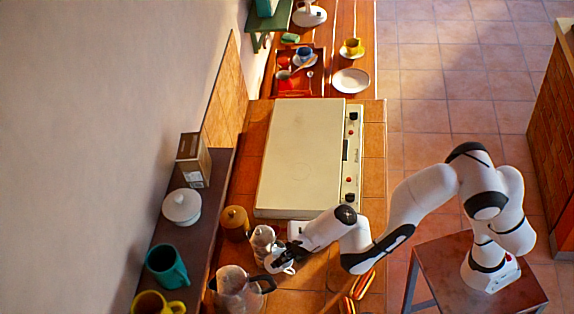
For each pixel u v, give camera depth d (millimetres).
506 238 1462
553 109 2666
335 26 2962
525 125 3232
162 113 1405
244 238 1881
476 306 1724
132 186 1231
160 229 1358
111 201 1127
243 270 1638
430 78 3625
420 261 1868
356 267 1424
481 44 3801
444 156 3159
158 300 1166
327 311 1675
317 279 1755
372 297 1685
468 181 1265
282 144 2086
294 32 2974
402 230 1331
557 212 2585
